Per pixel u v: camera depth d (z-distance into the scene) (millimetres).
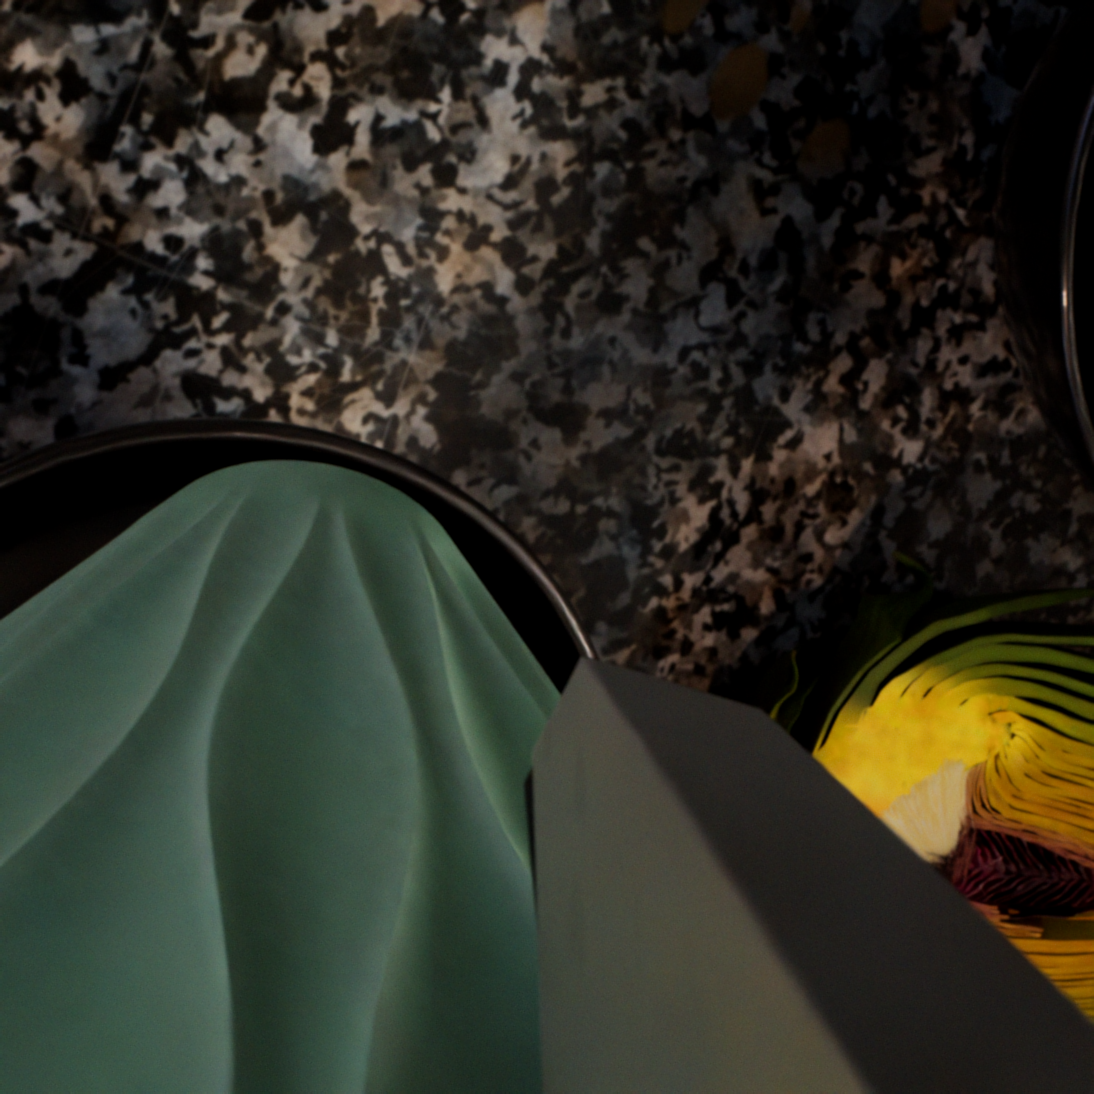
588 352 243
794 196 241
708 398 255
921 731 258
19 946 68
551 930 63
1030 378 221
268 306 221
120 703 89
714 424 258
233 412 227
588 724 65
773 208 241
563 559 261
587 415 249
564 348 241
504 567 195
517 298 234
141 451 178
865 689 256
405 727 90
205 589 101
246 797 80
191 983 66
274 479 122
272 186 212
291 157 210
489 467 247
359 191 216
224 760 82
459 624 111
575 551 261
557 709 71
